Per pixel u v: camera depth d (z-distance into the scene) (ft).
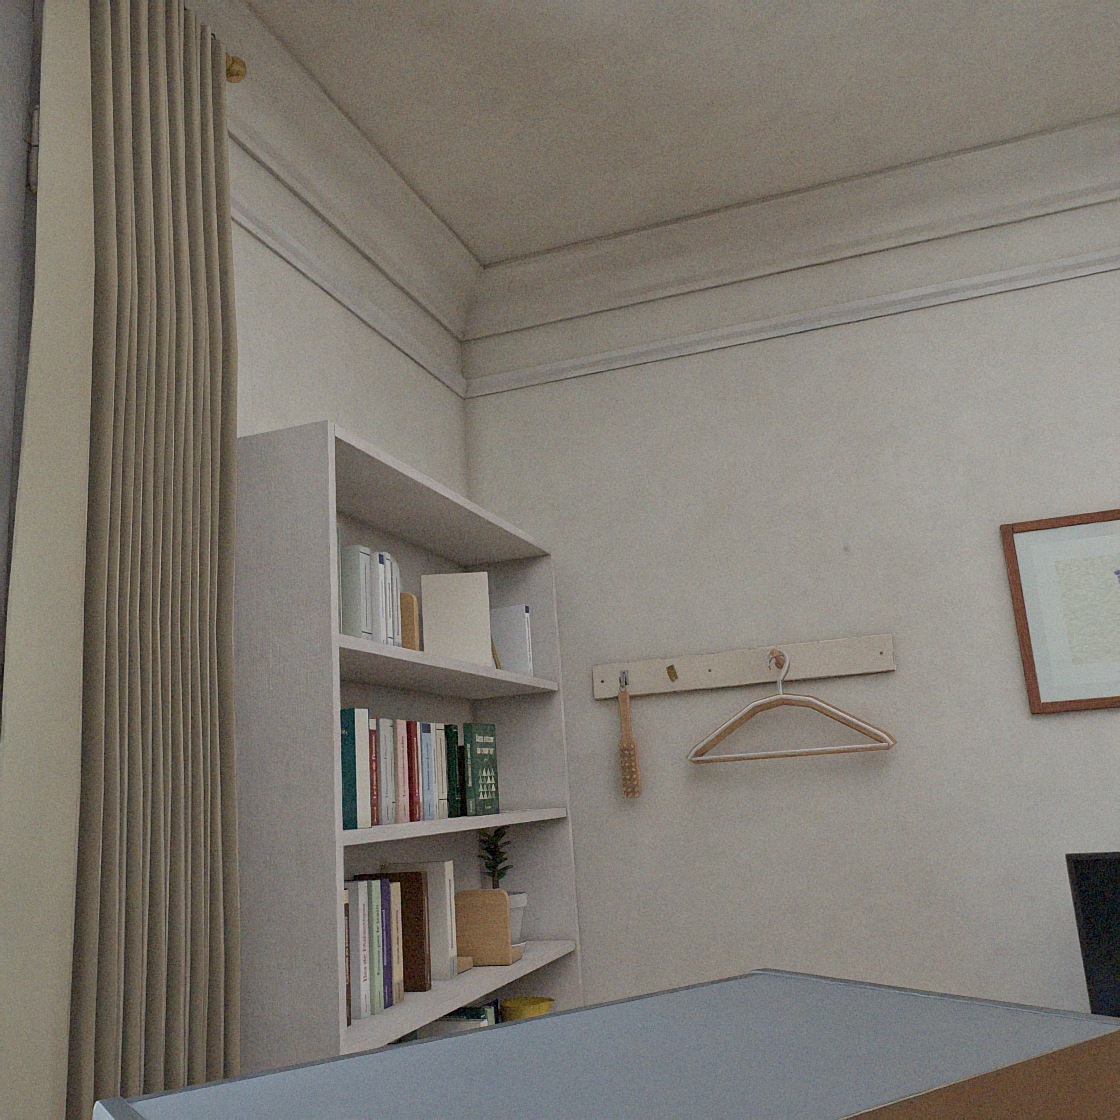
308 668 4.928
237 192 6.015
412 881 5.981
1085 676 6.971
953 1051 2.224
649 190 7.763
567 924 7.532
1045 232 7.641
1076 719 6.981
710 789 7.696
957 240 7.845
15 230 4.475
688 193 7.838
